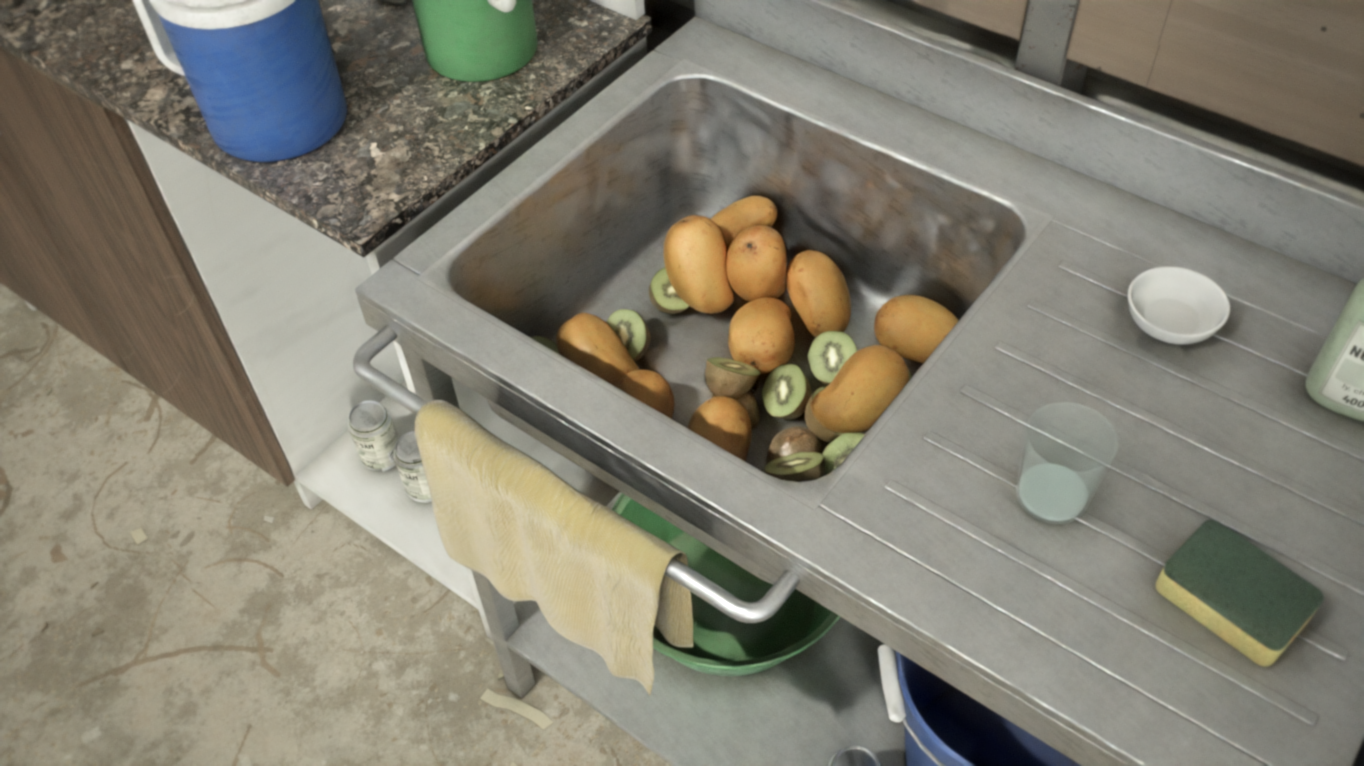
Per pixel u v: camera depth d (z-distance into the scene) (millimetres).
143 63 1418
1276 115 1112
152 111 1361
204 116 1282
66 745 1799
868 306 1413
